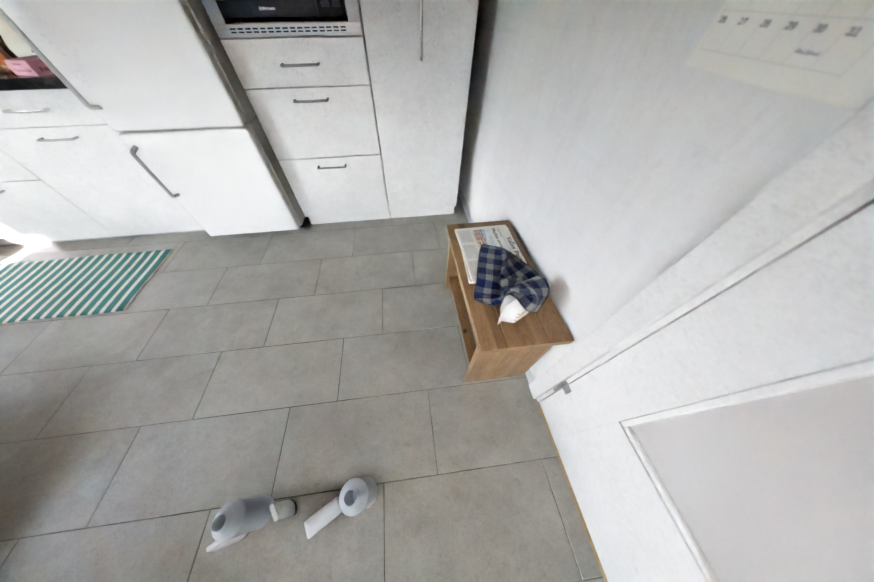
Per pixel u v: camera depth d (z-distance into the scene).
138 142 1.168
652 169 0.476
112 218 1.562
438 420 0.988
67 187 1.387
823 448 0.314
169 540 0.777
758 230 0.332
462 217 1.854
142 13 0.867
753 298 0.353
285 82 1.126
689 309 0.435
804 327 0.310
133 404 1.032
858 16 0.253
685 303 0.438
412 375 1.103
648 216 0.492
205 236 1.729
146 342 1.213
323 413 1.006
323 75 1.123
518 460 0.903
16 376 1.110
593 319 0.669
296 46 1.039
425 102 1.252
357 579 0.724
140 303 1.364
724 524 0.428
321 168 1.414
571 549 0.761
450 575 0.728
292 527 0.795
